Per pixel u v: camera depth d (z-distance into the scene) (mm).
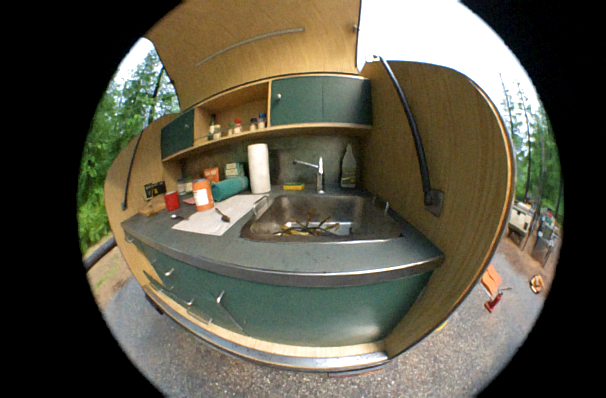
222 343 263
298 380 355
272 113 501
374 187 573
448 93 121
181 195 698
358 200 540
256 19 220
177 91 437
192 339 383
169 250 180
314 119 515
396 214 369
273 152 751
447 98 129
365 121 514
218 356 366
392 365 385
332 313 228
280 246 239
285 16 244
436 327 152
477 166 109
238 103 612
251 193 630
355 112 502
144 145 334
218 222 319
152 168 453
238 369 335
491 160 81
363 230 494
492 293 443
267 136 663
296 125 517
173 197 395
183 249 189
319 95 478
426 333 169
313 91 471
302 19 278
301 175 797
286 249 231
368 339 307
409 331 216
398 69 235
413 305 240
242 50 397
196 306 281
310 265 194
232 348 260
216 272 185
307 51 478
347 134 692
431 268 183
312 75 439
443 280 169
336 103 490
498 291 403
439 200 201
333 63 537
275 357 272
